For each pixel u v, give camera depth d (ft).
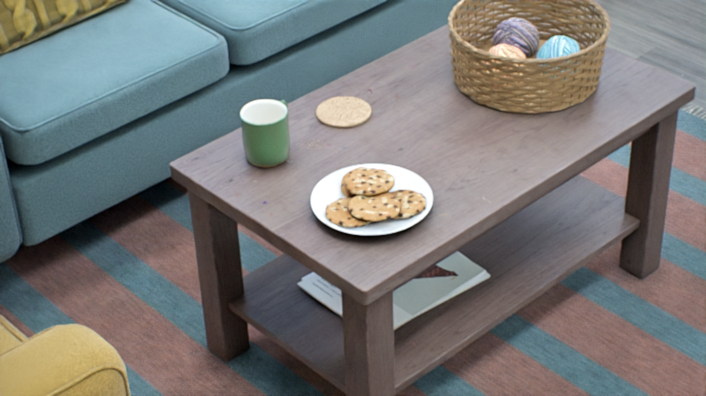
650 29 11.930
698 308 8.886
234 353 8.612
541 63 7.975
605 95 8.353
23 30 9.092
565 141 7.957
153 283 9.275
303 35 9.691
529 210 9.031
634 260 9.106
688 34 11.837
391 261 7.100
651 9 12.224
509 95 8.148
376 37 10.392
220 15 9.450
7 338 6.788
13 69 8.890
